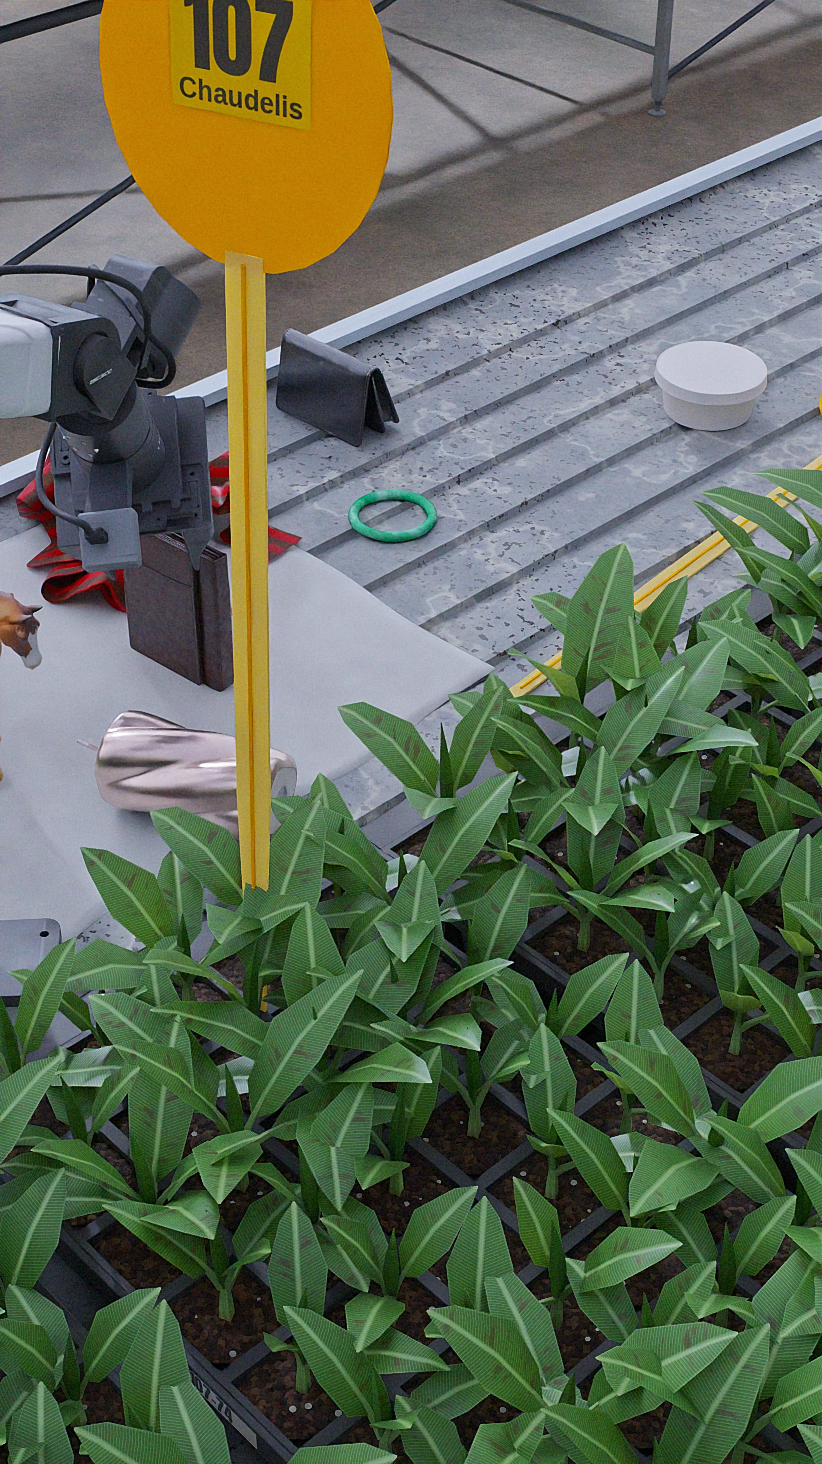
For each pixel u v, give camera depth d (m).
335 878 1.250
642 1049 1.106
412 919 1.201
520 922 1.225
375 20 0.883
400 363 1.998
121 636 1.650
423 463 1.856
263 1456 1.081
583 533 1.769
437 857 1.256
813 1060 1.099
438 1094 1.202
